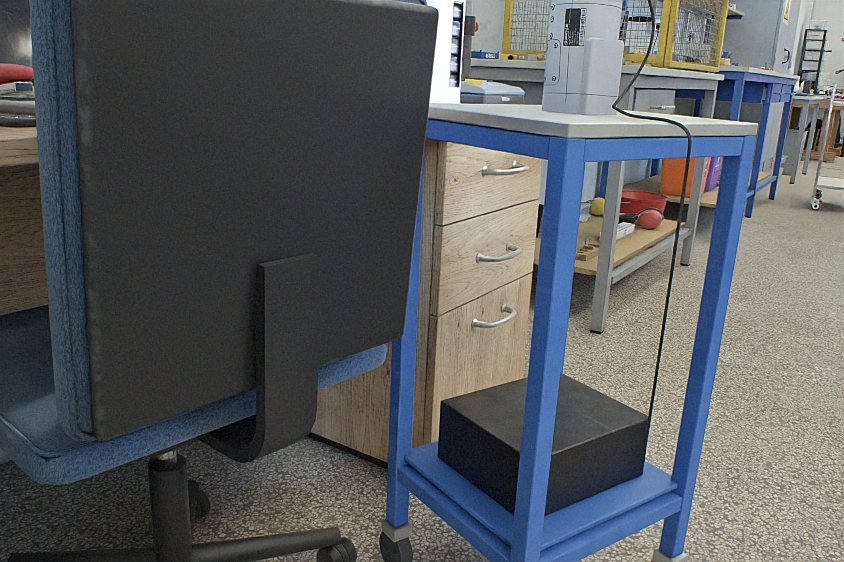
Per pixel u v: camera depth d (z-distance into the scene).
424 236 1.308
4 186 1.183
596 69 0.912
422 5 0.769
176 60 0.575
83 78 0.527
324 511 1.358
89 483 1.406
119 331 0.612
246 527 1.299
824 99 8.093
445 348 1.380
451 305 1.366
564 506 1.020
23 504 1.327
